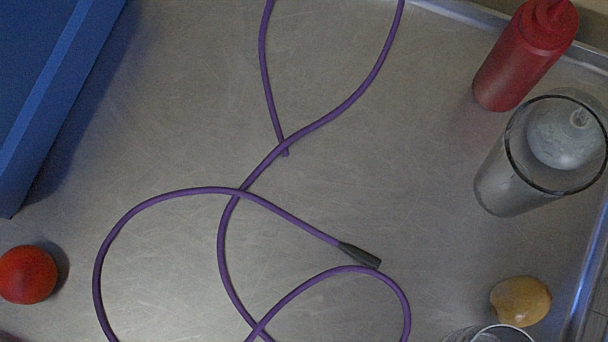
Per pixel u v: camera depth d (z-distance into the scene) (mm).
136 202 753
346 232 751
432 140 777
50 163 761
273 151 757
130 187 757
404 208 758
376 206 758
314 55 797
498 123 783
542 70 672
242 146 770
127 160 764
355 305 733
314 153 770
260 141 772
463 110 785
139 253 741
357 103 785
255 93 785
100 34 767
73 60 723
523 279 706
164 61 791
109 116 775
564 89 768
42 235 743
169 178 760
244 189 754
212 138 772
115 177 759
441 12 812
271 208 747
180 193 750
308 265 742
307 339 724
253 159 767
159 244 744
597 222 758
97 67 788
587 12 822
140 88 783
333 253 745
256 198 746
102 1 734
